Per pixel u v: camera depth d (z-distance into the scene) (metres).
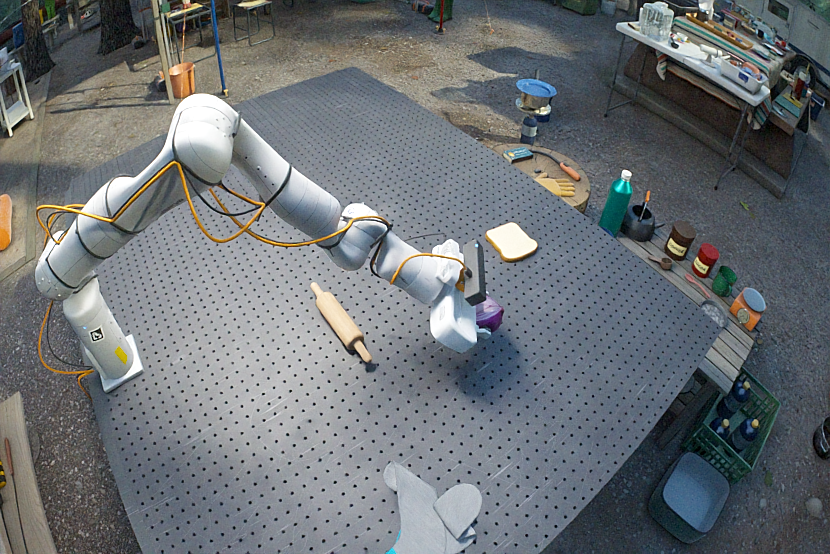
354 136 1.519
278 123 1.578
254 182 0.639
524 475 0.782
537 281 1.106
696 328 1.021
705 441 1.483
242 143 0.598
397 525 0.715
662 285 1.116
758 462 1.528
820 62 5.139
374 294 1.062
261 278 1.075
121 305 0.991
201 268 1.088
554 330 1.008
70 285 0.632
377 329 0.993
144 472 0.725
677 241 1.605
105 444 0.750
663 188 2.841
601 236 1.232
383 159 1.428
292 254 1.133
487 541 0.699
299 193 0.652
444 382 0.912
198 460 0.760
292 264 1.110
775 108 2.788
